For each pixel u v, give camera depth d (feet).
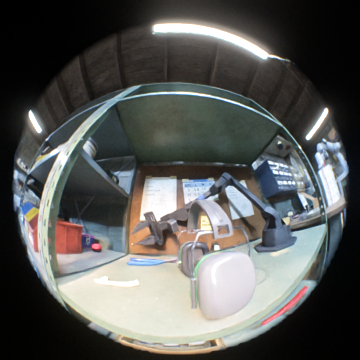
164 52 1.217
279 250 0.600
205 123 1.331
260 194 1.955
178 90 1.633
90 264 0.533
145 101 0.945
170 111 1.135
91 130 0.612
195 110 1.129
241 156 2.041
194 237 1.536
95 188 1.358
